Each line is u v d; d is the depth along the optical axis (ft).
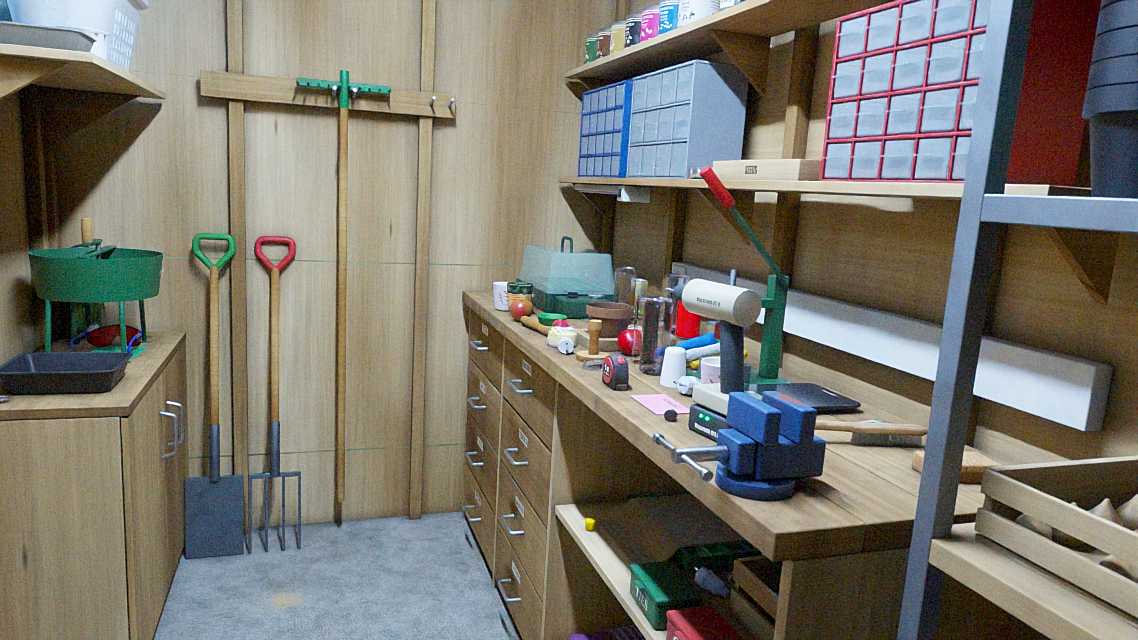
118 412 5.750
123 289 6.933
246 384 8.772
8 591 5.734
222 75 8.062
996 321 4.361
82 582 5.887
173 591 7.742
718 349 6.000
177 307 8.510
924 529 2.968
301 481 9.298
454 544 9.113
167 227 8.334
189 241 8.428
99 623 5.981
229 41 8.086
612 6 9.450
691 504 6.007
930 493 2.940
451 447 9.829
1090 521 2.507
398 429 9.564
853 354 5.506
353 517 9.587
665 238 8.418
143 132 8.098
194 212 8.391
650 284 8.786
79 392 5.980
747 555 5.384
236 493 8.519
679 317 7.018
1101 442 3.782
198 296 8.558
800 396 5.004
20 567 5.730
